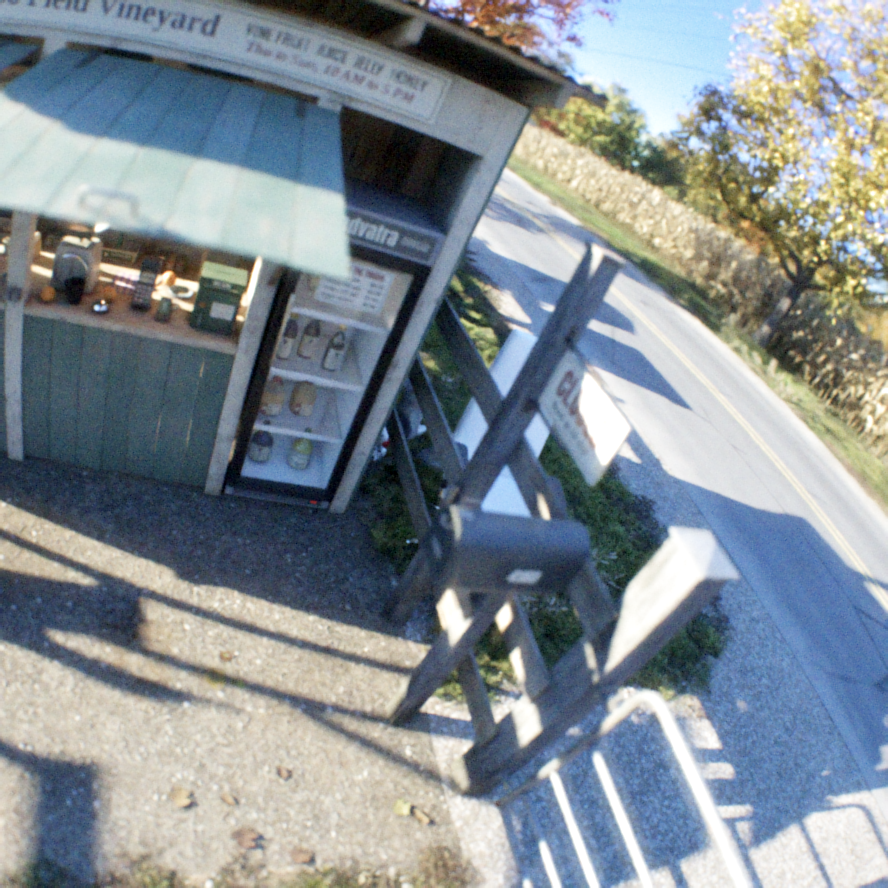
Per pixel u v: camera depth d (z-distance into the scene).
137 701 1.940
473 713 2.186
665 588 1.506
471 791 2.176
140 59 2.268
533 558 1.712
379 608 2.865
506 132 2.142
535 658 1.918
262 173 1.373
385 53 1.826
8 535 2.180
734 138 12.973
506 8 11.580
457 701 2.584
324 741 2.168
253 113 1.613
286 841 1.761
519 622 2.043
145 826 1.574
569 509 4.310
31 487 2.439
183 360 2.464
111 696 1.900
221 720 2.048
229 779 1.867
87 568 2.281
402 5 1.520
